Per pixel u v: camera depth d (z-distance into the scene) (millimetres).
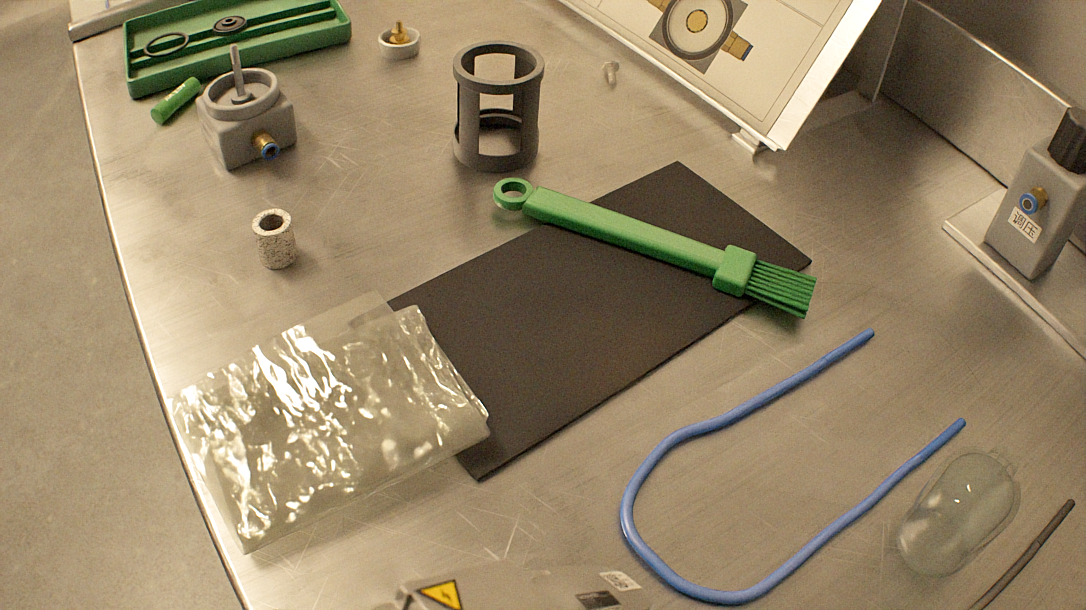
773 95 574
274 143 517
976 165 607
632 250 491
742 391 429
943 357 456
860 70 680
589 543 362
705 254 478
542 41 675
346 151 551
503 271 474
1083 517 376
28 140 1929
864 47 665
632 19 662
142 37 659
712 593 341
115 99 590
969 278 508
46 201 1752
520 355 432
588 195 533
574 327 448
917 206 558
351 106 590
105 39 664
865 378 441
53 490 1223
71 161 1866
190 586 1145
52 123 1987
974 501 385
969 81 582
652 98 623
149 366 412
